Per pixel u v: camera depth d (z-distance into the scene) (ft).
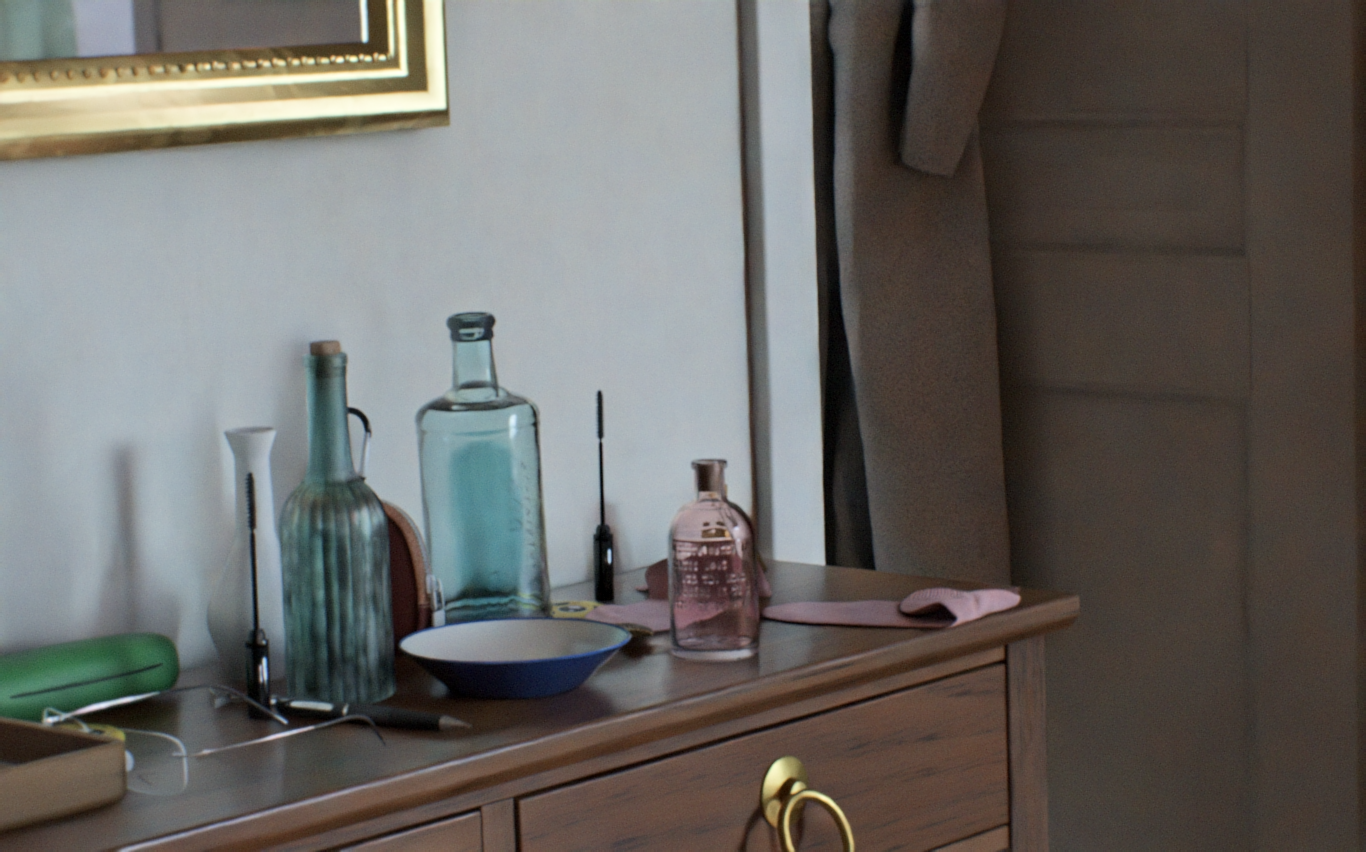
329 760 5.881
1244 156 10.794
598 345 7.602
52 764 5.502
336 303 7.022
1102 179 11.138
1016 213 11.367
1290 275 10.733
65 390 6.528
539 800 6.101
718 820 6.462
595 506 7.628
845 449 11.469
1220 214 10.890
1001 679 7.090
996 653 7.083
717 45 7.830
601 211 7.582
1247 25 10.721
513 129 7.365
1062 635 11.454
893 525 11.202
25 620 6.493
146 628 6.710
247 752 5.964
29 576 6.493
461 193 7.264
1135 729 11.317
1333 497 10.733
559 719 6.142
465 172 7.268
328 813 5.657
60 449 6.528
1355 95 10.535
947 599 6.864
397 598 6.733
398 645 6.409
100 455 6.600
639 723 6.203
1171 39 10.899
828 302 11.324
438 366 7.246
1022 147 11.330
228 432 6.543
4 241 6.402
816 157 11.166
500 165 7.343
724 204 7.882
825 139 11.177
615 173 7.608
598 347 7.603
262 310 6.877
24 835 5.432
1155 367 11.084
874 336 11.106
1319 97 10.593
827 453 11.676
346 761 5.869
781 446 8.002
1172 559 11.147
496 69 7.317
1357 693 10.767
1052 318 11.310
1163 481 11.132
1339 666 10.793
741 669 6.524
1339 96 10.550
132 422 6.652
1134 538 11.229
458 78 7.236
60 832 5.443
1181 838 11.257
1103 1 11.039
